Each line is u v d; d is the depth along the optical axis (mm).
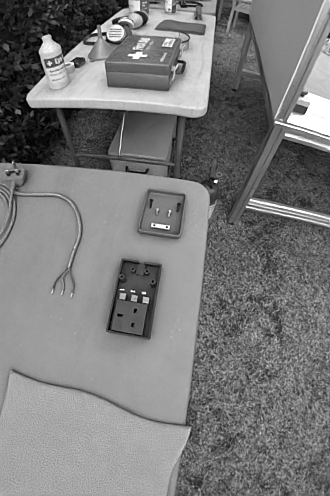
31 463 261
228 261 1251
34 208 459
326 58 1085
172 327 384
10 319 362
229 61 2303
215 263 1243
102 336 368
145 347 367
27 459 263
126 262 420
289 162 1623
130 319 355
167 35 907
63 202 469
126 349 363
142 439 300
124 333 359
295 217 1174
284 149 1678
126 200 481
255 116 1829
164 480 271
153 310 378
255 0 1139
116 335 371
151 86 652
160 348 368
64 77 632
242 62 1725
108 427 304
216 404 951
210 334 1089
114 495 256
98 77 692
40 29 796
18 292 383
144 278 412
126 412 316
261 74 955
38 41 988
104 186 493
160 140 1177
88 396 321
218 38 2659
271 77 747
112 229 451
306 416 928
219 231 1323
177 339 376
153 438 302
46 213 456
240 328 1109
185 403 334
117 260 426
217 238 1305
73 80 682
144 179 507
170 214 471
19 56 752
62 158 1480
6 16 666
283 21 620
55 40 1131
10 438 273
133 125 1218
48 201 468
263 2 919
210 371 1015
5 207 455
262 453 852
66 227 446
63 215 456
